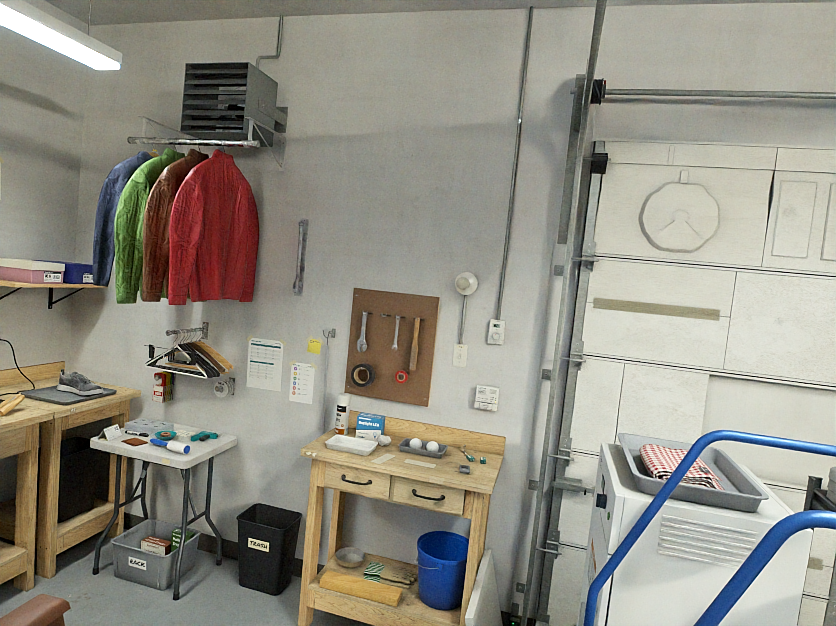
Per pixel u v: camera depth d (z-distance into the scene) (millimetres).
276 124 2844
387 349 2706
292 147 2828
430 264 2655
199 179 2357
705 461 1713
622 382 2390
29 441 2476
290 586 2823
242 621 2507
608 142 2363
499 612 2577
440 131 2614
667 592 1341
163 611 2516
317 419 2854
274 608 2627
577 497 2464
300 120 2810
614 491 1396
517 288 2547
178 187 2461
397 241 2695
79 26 3085
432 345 2643
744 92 2168
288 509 2924
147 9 2868
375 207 2719
